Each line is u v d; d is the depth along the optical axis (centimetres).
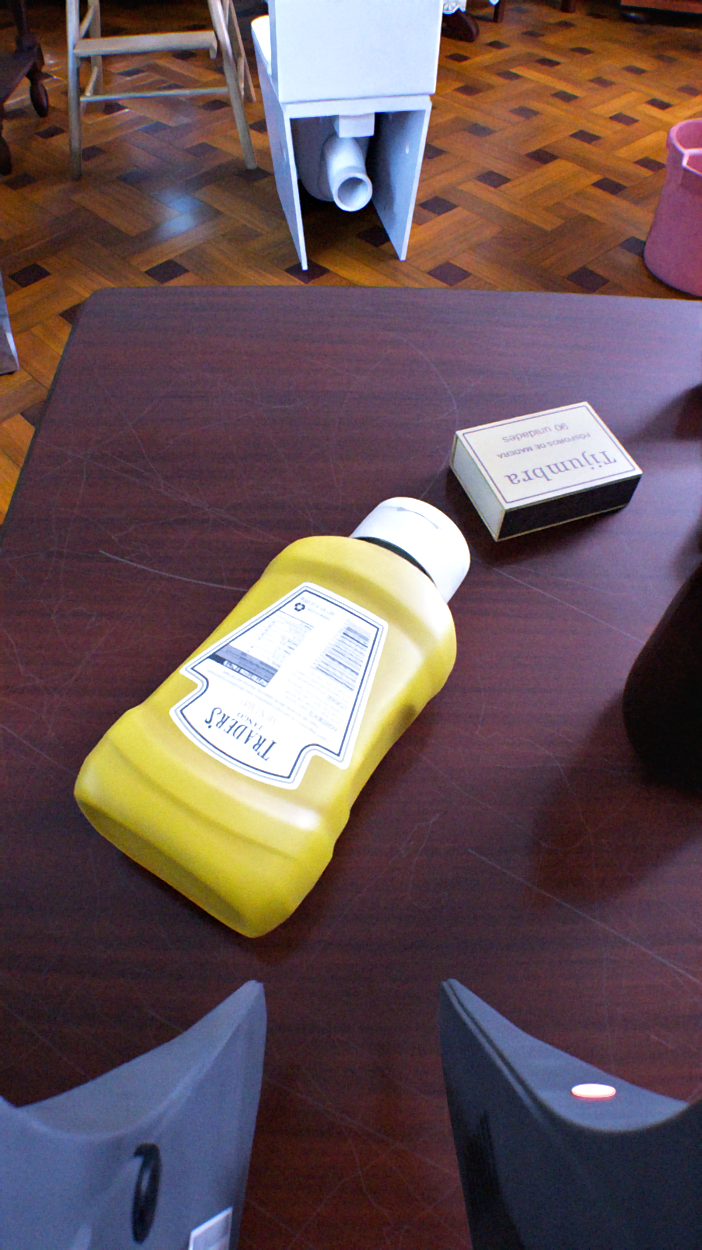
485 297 40.4
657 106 233.8
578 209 190.3
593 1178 5.8
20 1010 21.0
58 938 22.2
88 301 40.0
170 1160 7.1
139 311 39.4
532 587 29.6
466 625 28.6
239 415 34.9
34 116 223.2
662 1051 20.6
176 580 29.6
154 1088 7.9
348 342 38.0
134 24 274.0
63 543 30.6
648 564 30.4
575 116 225.4
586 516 31.6
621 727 26.3
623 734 26.2
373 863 23.7
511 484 29.9
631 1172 5.0
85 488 32.3
